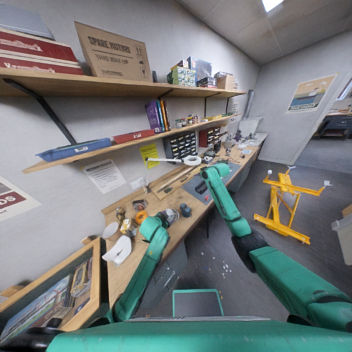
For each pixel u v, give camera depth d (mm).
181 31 767
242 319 122
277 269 172
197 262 1039
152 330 80
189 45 849
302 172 2039
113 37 398
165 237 303
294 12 923
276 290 175
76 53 475
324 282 136
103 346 69
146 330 81
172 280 826
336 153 2477
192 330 77
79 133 575
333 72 1508
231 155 1527
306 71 1674
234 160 1365
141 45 463
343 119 2905
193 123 1049
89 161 650
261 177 2092
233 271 943
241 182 1722
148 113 740
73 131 556
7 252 540
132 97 693
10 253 549
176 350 64
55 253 695
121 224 593
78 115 548
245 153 1494
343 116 2886
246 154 1479
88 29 353
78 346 70
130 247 547
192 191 929
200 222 1419
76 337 74
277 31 1137
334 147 2760
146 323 119
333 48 1436
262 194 1694
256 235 272
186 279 942
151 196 957
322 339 61
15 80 306
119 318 216
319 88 1649
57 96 474
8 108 408
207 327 88
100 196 771
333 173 1883
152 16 620
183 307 682
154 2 604
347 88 3020
